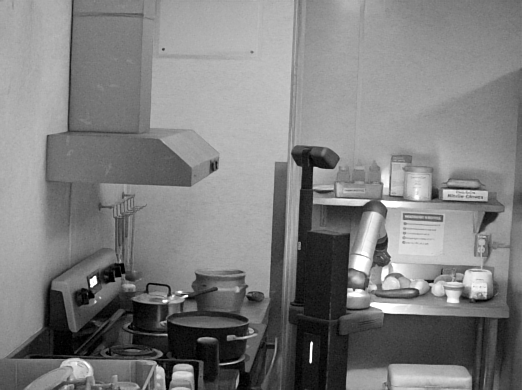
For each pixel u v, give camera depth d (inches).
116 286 169.50
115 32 150.20
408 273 215.18
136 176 141.17
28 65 131.57
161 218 194.34
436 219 214.70
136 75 150.58
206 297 179.49
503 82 211.31
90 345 149.54
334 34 212.59
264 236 193.43
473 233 214.52
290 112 194.59
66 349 144.03
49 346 147.61
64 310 143.50
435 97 212.47
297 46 208.10
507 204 213.53
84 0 150.05
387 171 214.48
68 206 154.84
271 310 194.56
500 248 214.45
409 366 206.67
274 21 189.69
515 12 209.84
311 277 176.64
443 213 214.54
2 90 122.07
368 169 214.69
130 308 176.66
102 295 160.08
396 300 195.84
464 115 212.43
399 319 217.13
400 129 213.52
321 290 175.35
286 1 189.22
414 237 215.32
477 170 213.29
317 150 178.98
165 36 191.05
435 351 217.28
